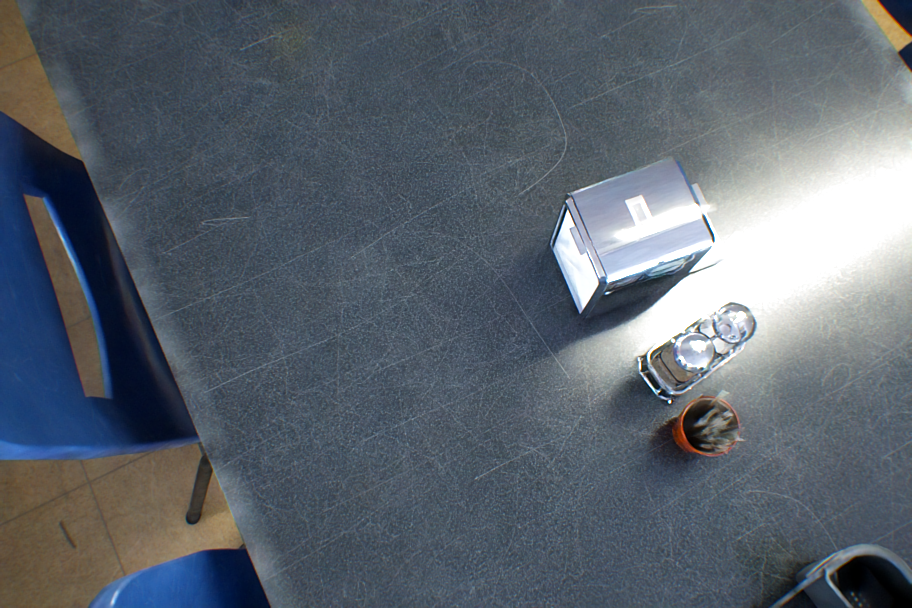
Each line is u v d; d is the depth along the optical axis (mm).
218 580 904
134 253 894
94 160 921
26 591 1504
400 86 949
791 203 921
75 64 950
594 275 779
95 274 1127
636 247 752
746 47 970
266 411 854
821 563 738
